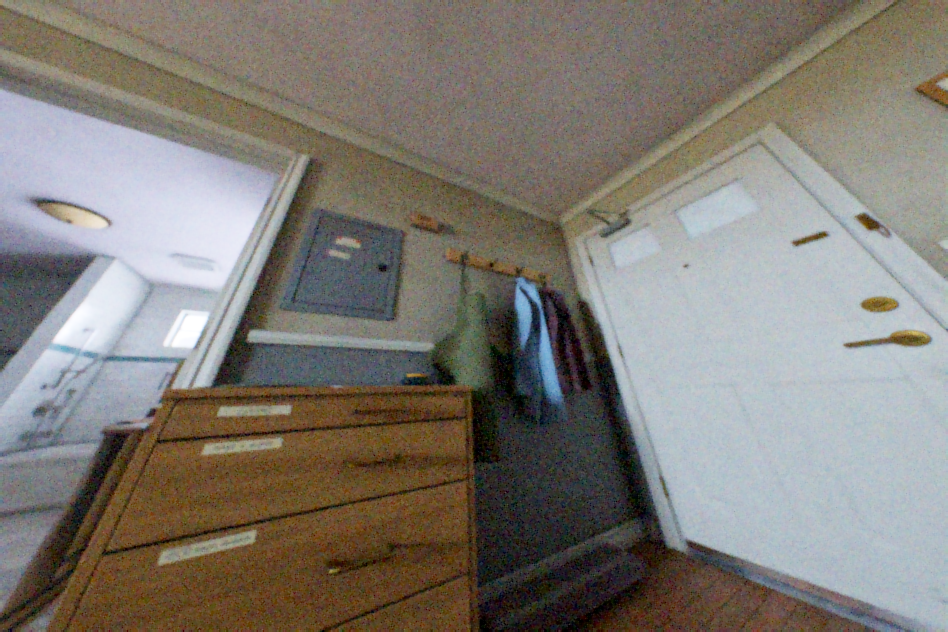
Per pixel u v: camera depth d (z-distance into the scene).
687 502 1.099
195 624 0.385
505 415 1.115
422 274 1.232
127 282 2.658
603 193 1.819
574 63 1.123
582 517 1.079
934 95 0.816
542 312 1.333
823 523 0.820
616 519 1.154
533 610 0.729
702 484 1.075
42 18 0.911
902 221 0.822
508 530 0.919
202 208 1.880
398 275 1.165
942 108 0.809
